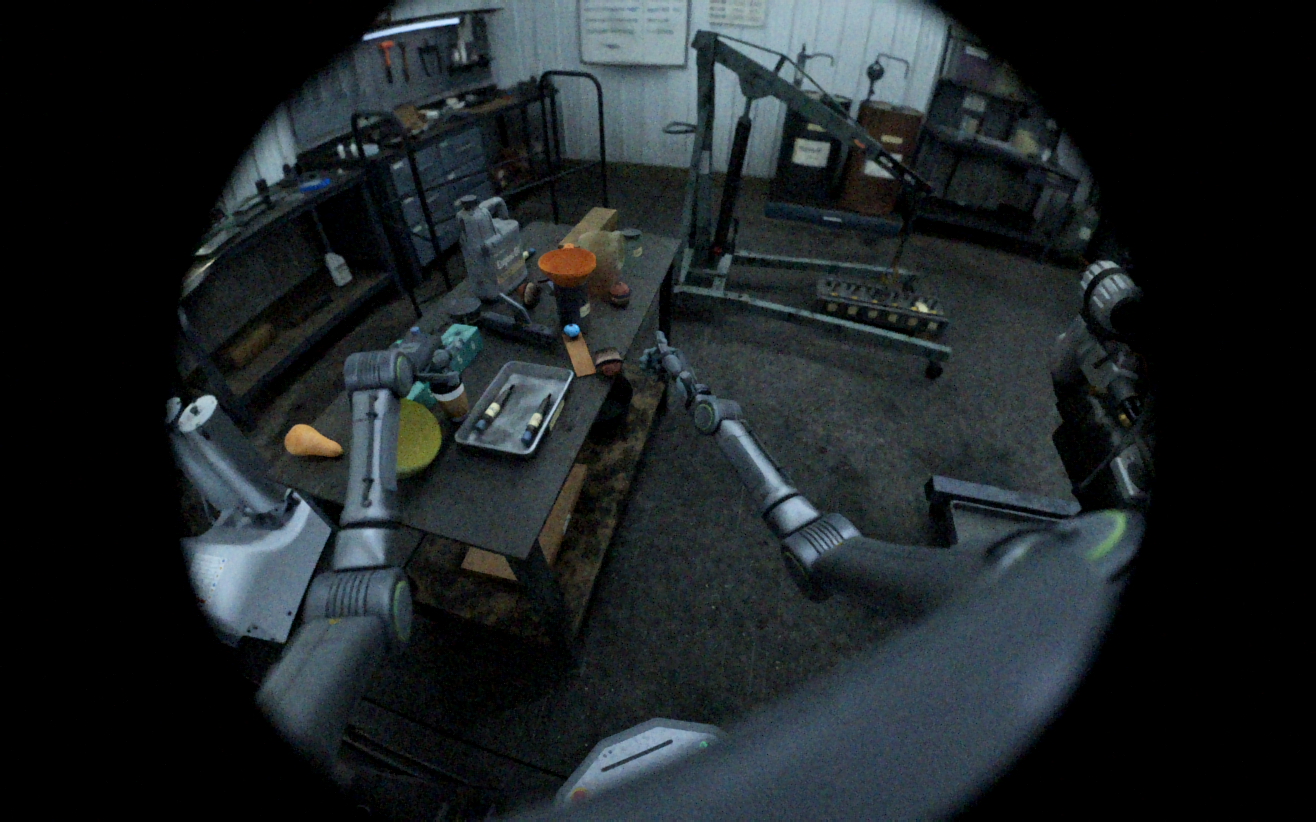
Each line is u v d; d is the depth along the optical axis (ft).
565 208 13.238
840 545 1.807
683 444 6.644
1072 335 3.520
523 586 2.859
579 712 4.139
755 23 11.416
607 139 14.936
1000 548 0.970
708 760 0.350
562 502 4.760
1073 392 3.742
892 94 11.885
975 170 12.613
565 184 14.884
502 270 3.982
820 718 0.368
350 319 8.849
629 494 5.984
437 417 3.042
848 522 1.990
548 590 2.987
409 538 5.398
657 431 6.818
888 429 6.985
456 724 3.982
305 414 6.860
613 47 12.685
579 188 14.587
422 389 2.966
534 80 12.230
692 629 4.760
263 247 7.828
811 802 0.318
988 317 9.645
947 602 0.964
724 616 4.869
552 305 4.094
